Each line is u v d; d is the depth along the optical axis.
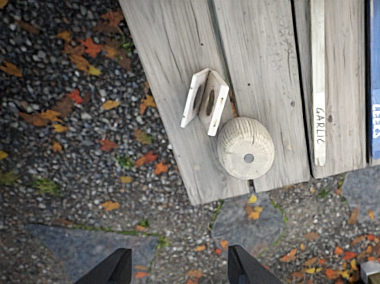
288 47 0.466
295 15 0.452
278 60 0.471
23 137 1.207
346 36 0.477
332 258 1.839
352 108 0.531
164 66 0.442
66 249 1.438
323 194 1.617
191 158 0.510
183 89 0.461
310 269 1.824
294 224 1.662
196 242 1.575
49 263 1.460
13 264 1.427
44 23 1.069
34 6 1.046
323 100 0.501
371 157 0.584
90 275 0.109
